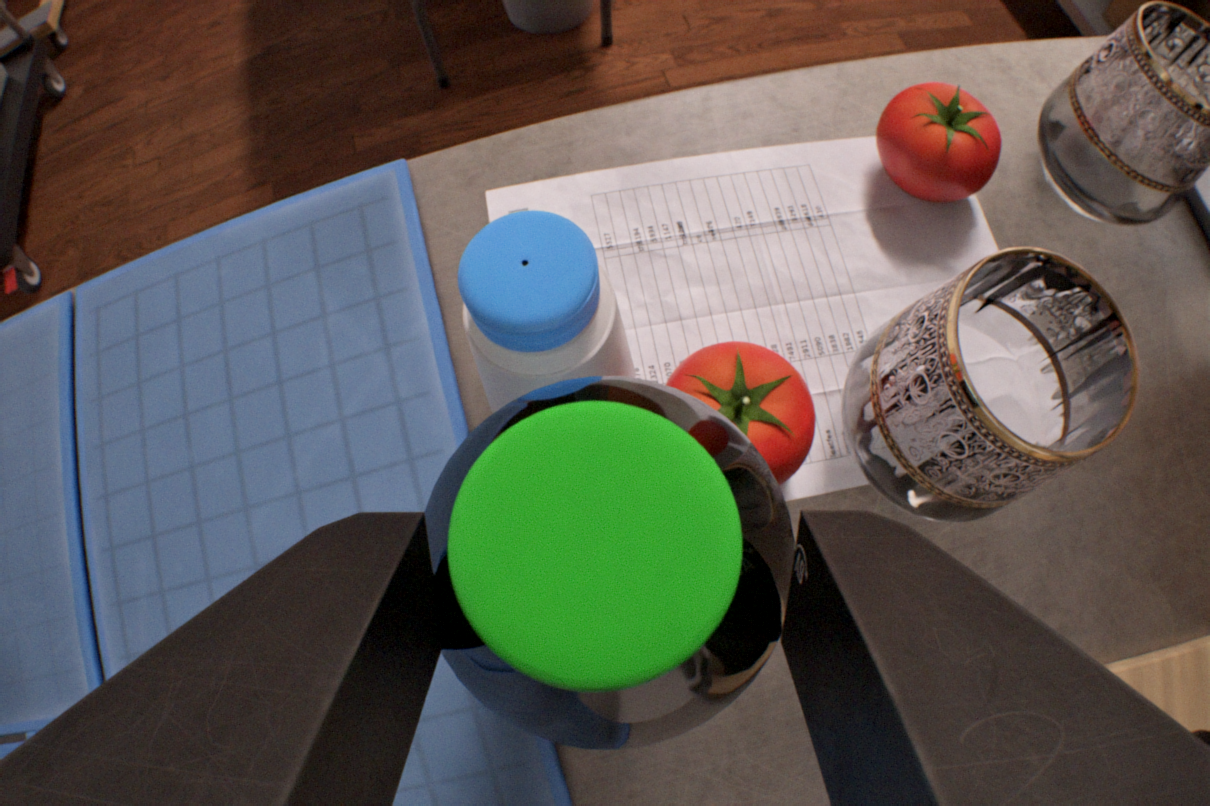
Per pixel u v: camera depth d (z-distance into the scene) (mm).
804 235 292
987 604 72
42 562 268
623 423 67
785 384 229
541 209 303
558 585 63
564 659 62
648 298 289
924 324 190
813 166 301
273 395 280
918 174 263
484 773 237
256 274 296
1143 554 245
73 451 283
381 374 278
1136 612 239
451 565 65
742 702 246
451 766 238
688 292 288
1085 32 1160
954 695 59
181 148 1448
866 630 69
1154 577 242
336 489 267
